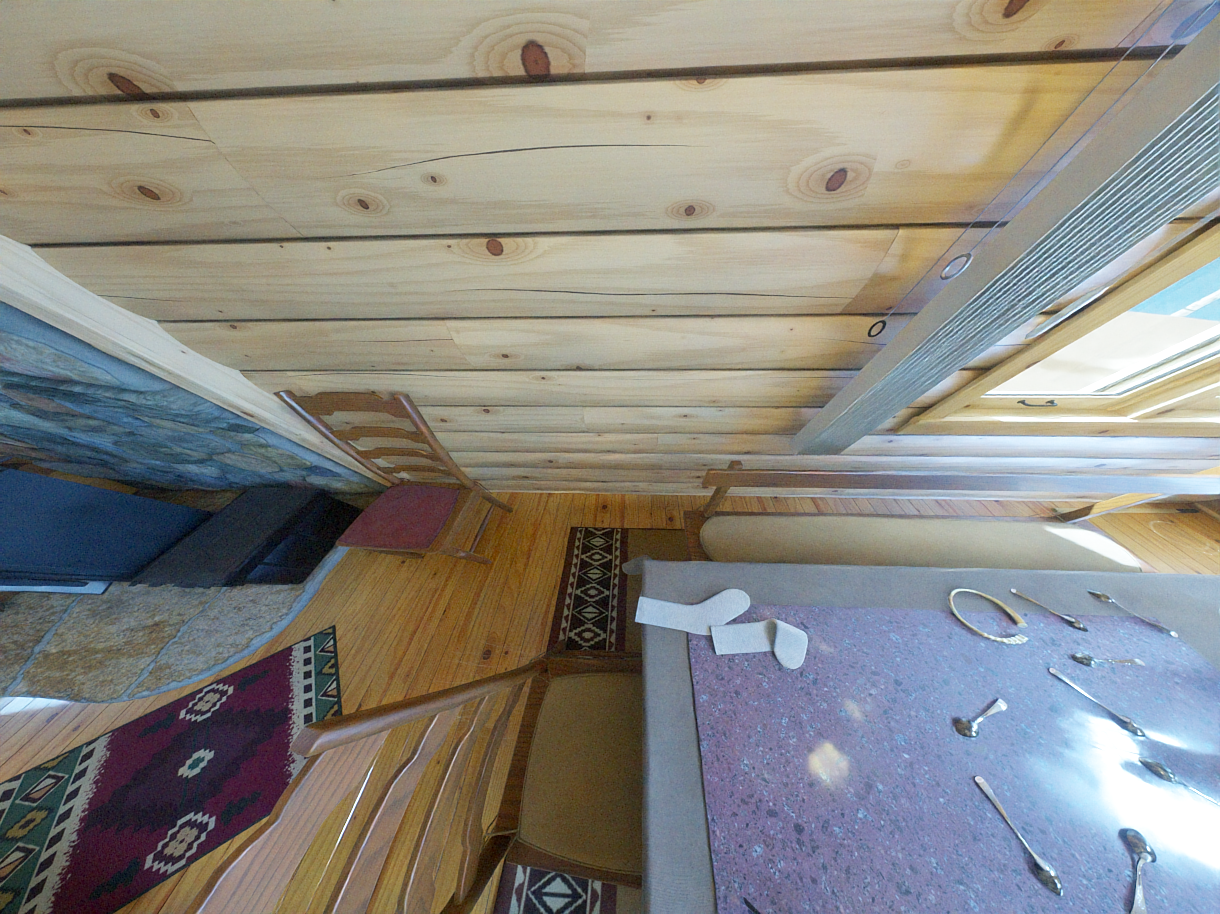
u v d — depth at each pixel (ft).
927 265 1.752
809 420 3.226
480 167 1.406
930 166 1.357
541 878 2.504
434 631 3.947
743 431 3.508
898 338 2.043
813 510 5.258
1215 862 1.235
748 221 1.602
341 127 1.311
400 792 1.247
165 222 1.672
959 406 2.846
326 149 1.369
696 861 1.270
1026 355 2.262
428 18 1.052
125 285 2.010
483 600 4.228
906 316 2.101
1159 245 1.633
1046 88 1.162
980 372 2.561
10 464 4.821
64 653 3.725
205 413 3.158
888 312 2.076
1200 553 4.515
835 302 1.990
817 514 3.603
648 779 1.431
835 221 1.593
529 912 2.388
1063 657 1.769
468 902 1.446
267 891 0.876
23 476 2.929
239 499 4.352
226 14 1.055
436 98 1.240
